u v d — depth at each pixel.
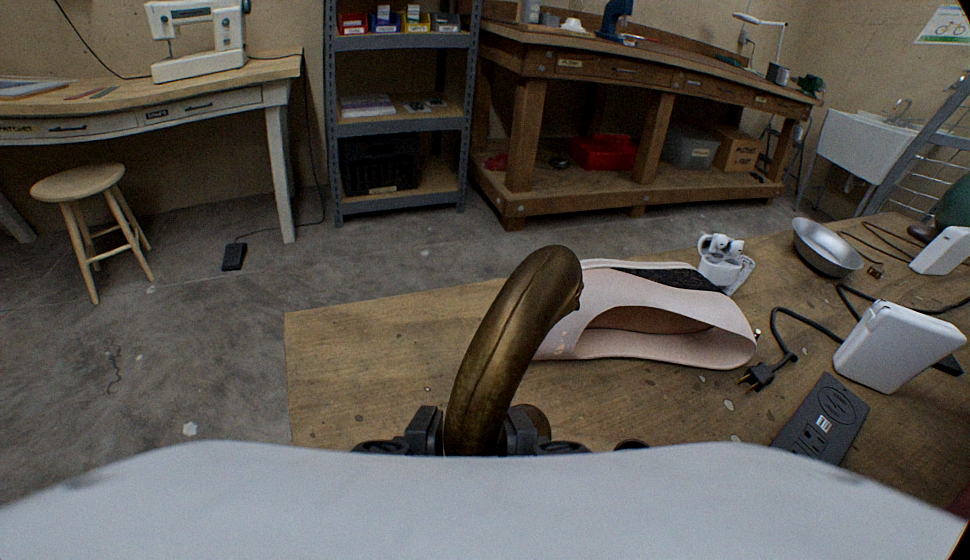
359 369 0.333
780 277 0.502
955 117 1.963
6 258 1.458
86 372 1.054
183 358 1.190
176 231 1.761
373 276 1.635
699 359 0.366
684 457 0.051
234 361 1.223
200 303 1.405
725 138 2.405
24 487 0.776
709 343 0.386
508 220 1.933
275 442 1.026
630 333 0.384
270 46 1.663
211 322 1.339
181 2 1.112
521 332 0.103
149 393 1.050
